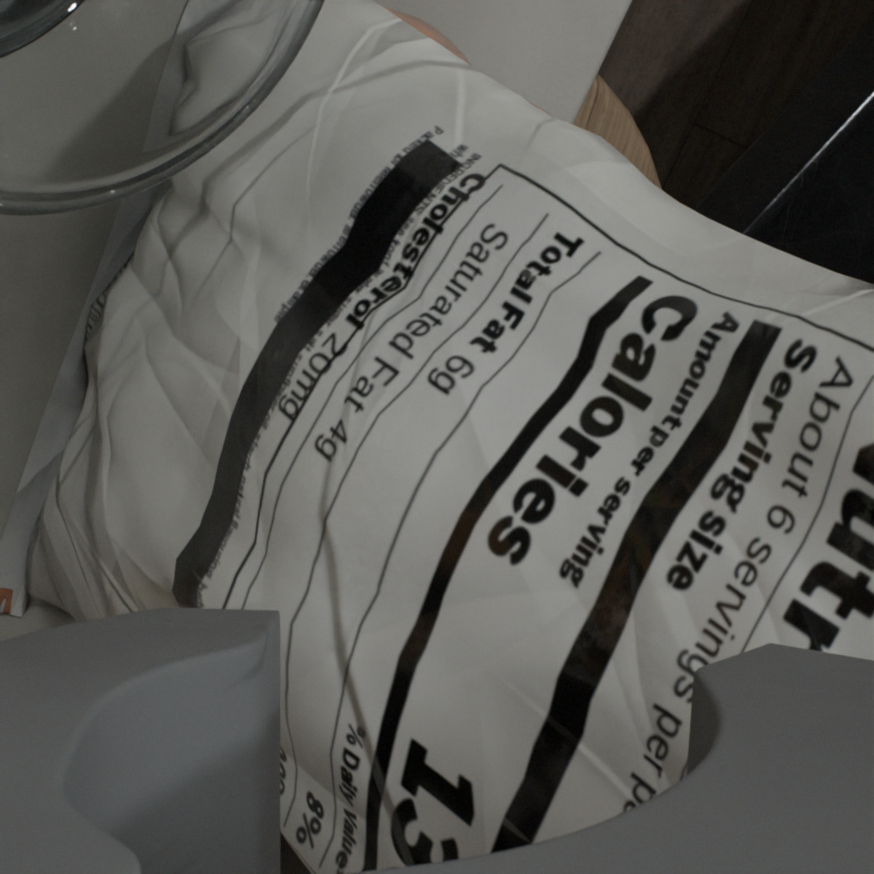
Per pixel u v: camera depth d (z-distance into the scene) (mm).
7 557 400
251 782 166
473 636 288
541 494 284
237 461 319
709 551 265
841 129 1300
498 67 417
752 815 122
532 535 282
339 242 322
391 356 303
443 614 291
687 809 122
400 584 296
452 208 310
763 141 1325
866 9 1557
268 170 342
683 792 125
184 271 355
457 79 331
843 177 1329
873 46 1326
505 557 284
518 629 283
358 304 312
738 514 264
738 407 267
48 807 120
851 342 255
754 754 133
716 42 1481
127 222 382
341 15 355
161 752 151
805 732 139
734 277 283
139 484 349
